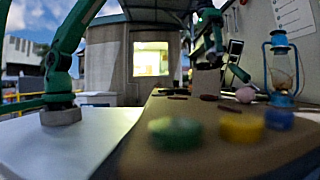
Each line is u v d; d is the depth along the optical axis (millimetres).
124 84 2751
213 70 588
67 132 287
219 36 316
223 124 151
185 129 133
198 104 426
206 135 168
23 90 2573
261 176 139
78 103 2139
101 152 210
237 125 133
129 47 2682
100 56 2670
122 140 286
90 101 2147
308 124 139
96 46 2641
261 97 495
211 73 593
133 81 2757
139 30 2626
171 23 2604
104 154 205
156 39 2689
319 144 117
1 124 251
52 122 314
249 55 718
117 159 111
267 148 109
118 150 261
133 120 433
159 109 359
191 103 451
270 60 534
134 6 1867
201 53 1646
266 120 170
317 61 261
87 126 351
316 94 278
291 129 138
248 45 711
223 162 106
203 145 139
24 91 2615
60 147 203
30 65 10905
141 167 104
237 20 776
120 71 2724
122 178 103
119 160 115
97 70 2697
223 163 106
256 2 530
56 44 324
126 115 503
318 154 150
